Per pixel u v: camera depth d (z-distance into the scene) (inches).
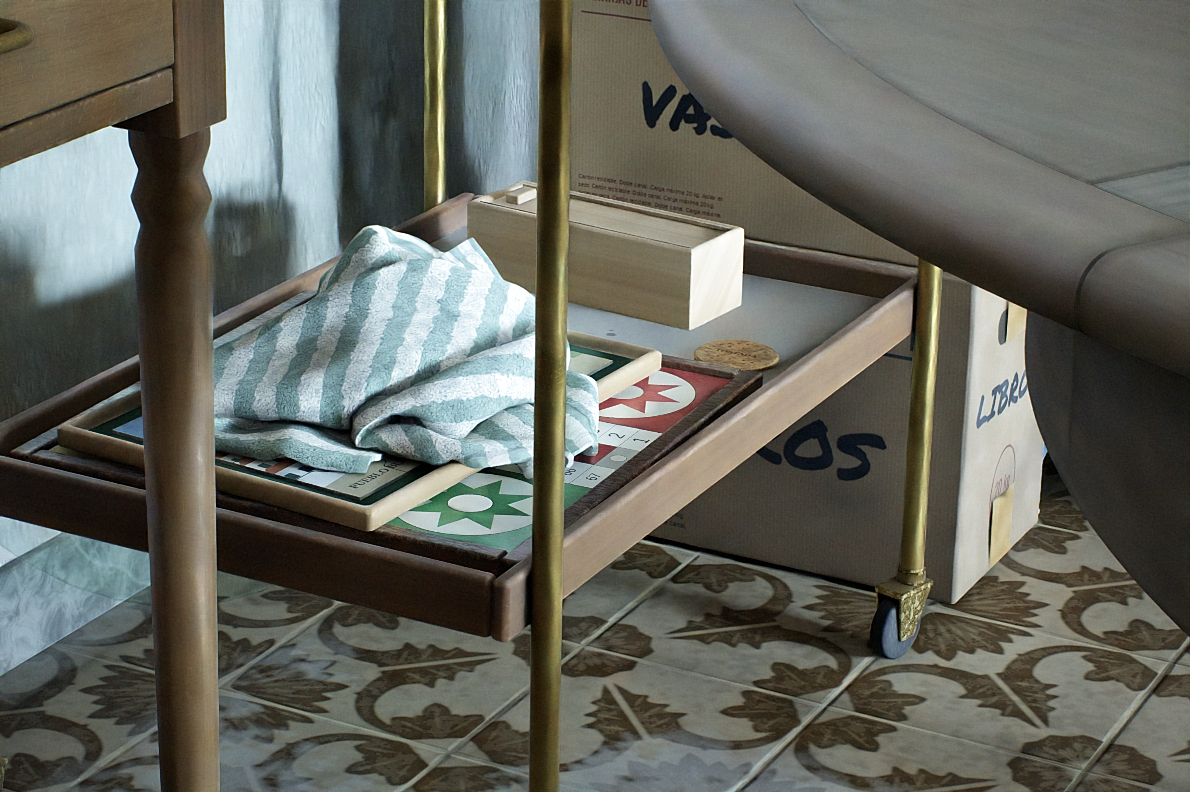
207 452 64.00
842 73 33.75
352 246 75.97
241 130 93.20
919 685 87.08
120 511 70.26
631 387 78.28
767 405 77.04
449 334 73.40
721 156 90.77
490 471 72.67
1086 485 32.94
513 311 76.02
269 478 70.94
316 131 97.14
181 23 60.00
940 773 82.01
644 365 78.26
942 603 92.47
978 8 36.85
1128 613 92.04
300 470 71.21
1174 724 85.06
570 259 85.58
